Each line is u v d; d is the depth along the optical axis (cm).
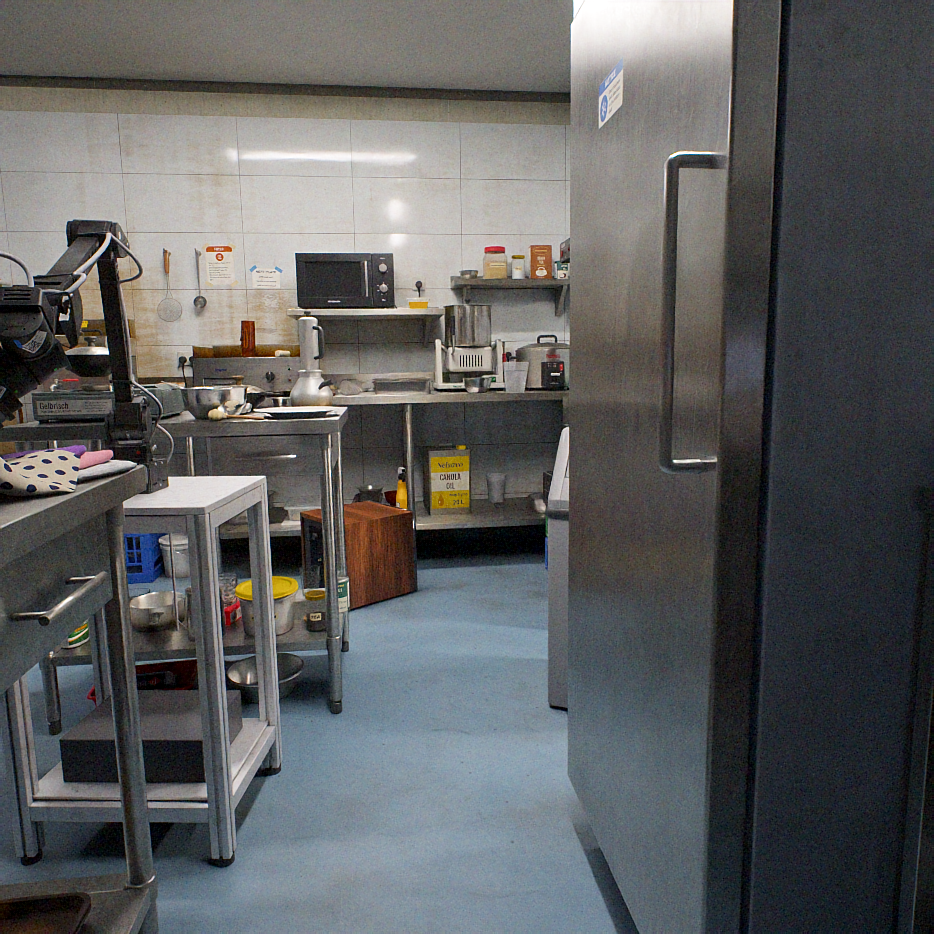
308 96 373.8
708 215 81.3
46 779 154.5
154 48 325.5
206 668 141.7
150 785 151.7
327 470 200.4
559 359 359.3
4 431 185.7
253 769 162.2
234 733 169.5
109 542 104.5
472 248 395.2
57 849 153.8
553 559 204.9
